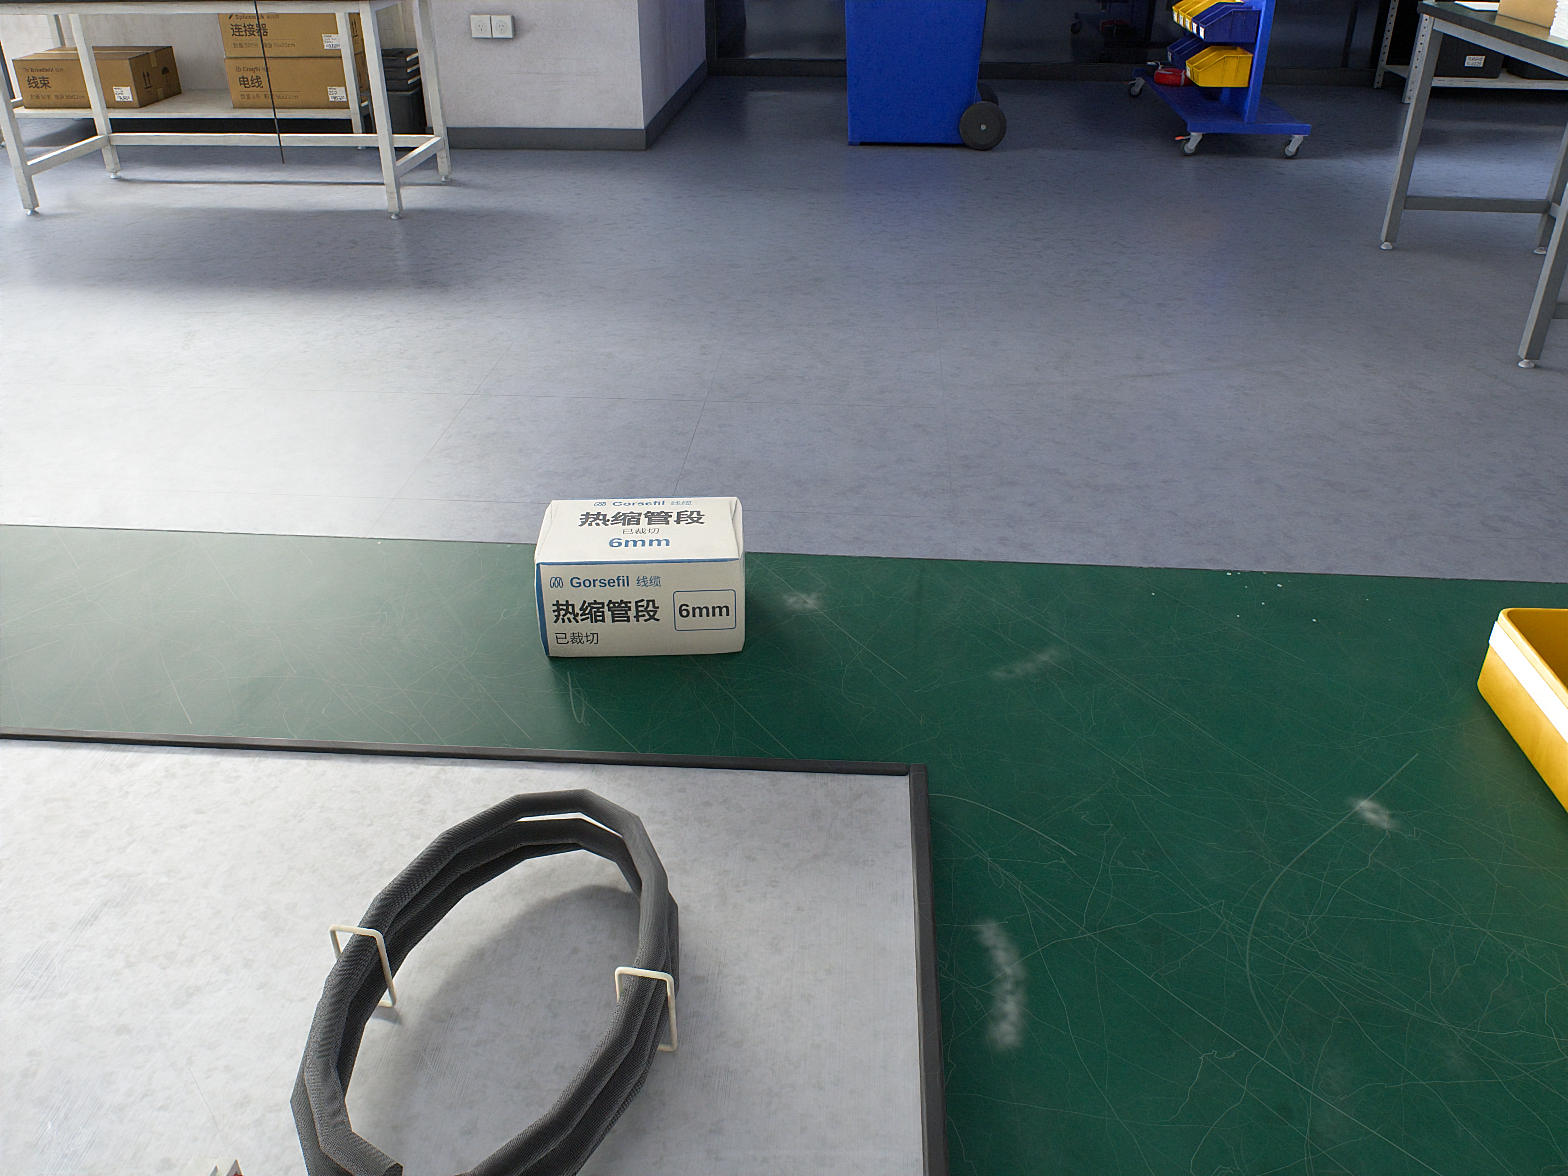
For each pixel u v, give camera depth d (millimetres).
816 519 2526
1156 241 4271
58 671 640
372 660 649
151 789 545
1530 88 6495
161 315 3629
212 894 490
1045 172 5157
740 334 3466
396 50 5584
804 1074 419
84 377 3210
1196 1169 399
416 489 2646
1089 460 2764
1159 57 7945
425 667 644
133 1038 431
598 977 455
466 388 3131
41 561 739
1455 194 4872
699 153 5470
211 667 644
